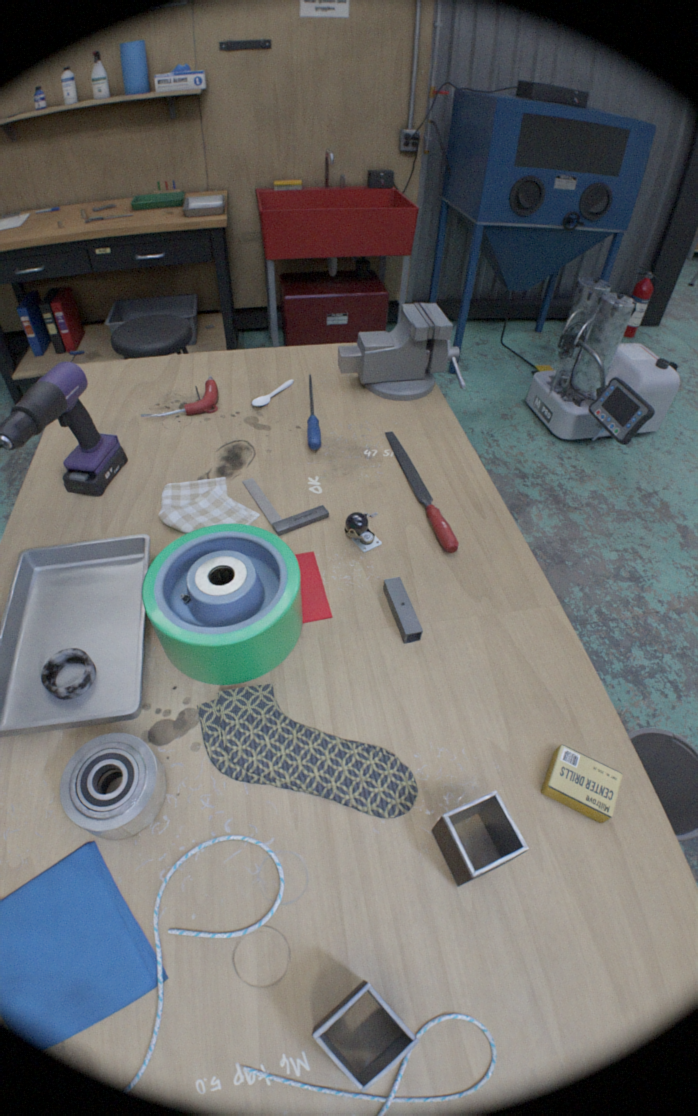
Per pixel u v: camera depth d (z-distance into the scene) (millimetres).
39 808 547
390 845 536
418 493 907
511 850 498
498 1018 424
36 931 455
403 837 542
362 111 2435
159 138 2379
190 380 1185
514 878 513
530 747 612
